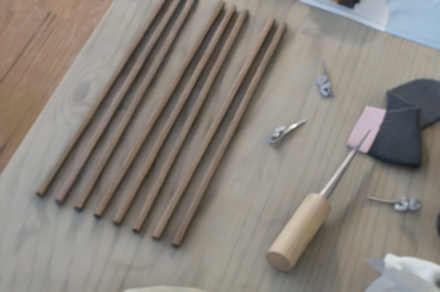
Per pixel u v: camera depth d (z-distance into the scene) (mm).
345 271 1211
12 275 1163
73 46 2462
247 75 1367
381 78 1389
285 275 1200
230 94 1334
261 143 1305
